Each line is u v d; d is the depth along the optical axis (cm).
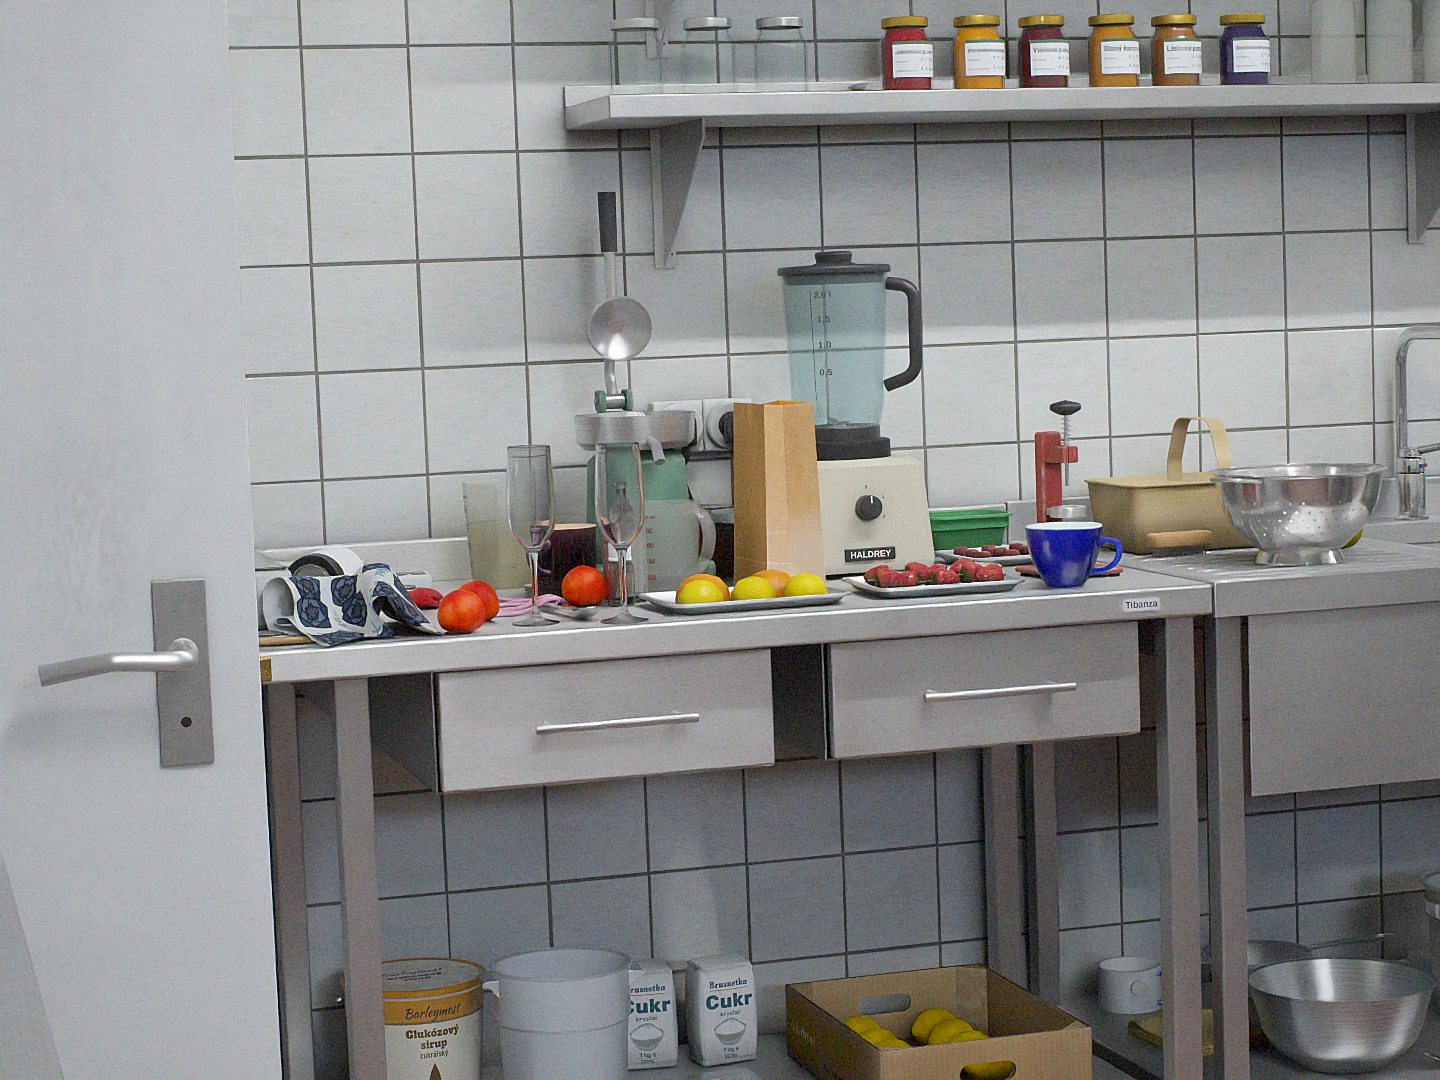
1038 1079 377.8
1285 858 448.9
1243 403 441.1
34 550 225.8
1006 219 427.6
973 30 406.4
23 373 224.5
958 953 434.0
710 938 422.4
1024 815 435.5
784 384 419.5
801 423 372.6
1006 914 428.5
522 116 405.4
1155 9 432.1
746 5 413.7
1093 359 433.3
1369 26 442.7
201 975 232.0
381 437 402.9
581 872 416.0
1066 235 430.6
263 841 232.7
